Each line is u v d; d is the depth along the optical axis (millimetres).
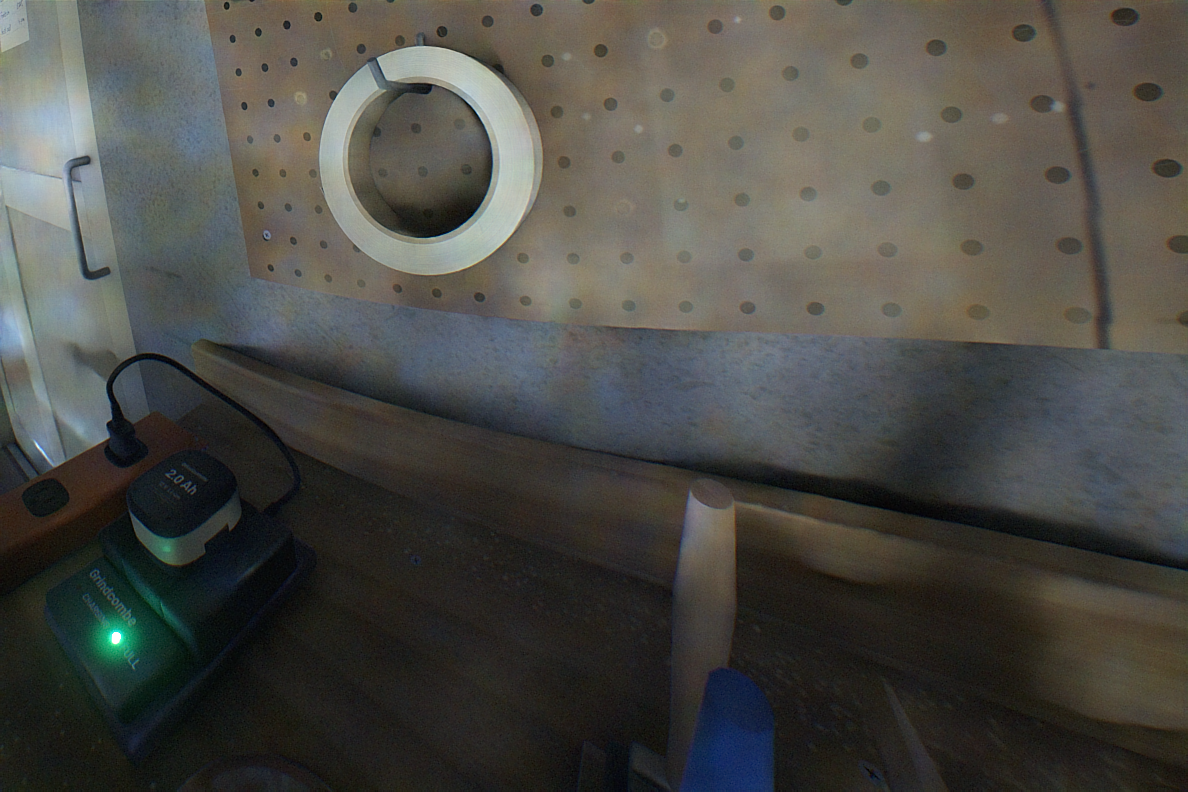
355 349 280
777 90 111
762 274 106
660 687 66
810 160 99
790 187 104
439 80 200
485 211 169
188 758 84
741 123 120
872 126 84
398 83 200
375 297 248
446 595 135
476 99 185
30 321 832
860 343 84
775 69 112
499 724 75
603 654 85
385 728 85
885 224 77
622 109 159
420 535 175
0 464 1060
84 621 133
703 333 131
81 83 607
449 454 193
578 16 175
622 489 124
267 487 244
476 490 176
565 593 114
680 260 132
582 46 174
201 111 405
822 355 93
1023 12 52
